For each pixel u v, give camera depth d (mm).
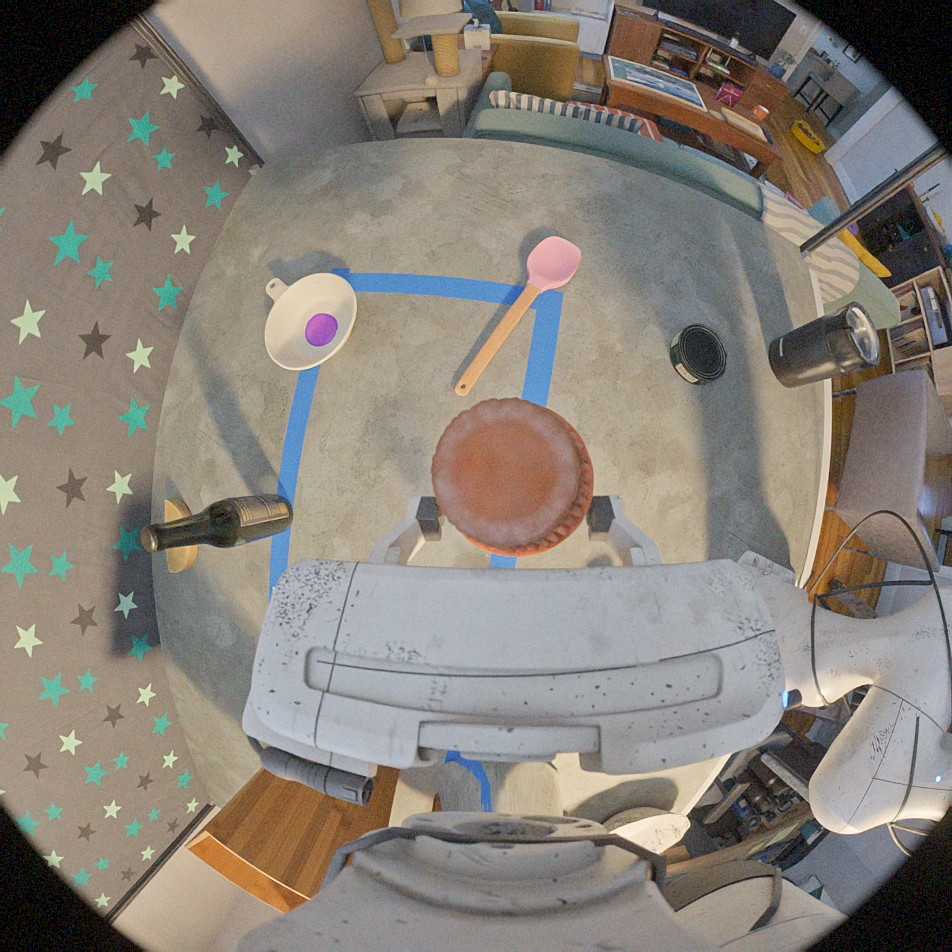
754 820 523
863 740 86
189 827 356
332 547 433
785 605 275
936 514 1051
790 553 393
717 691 75
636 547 130
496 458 118
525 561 419
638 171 389
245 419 438
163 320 395
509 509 116
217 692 460
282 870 155
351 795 71
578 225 401
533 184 402
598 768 80
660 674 84
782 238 372
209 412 442
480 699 87
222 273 437
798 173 1074
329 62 429
